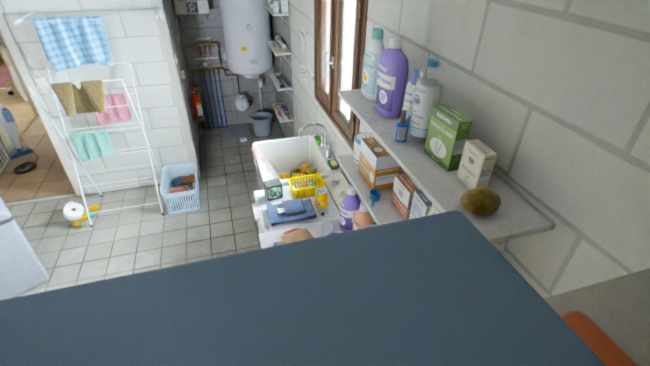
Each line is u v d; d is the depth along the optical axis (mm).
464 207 922
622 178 745
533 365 128
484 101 1096
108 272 2905
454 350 132
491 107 1072
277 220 2057
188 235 3265
